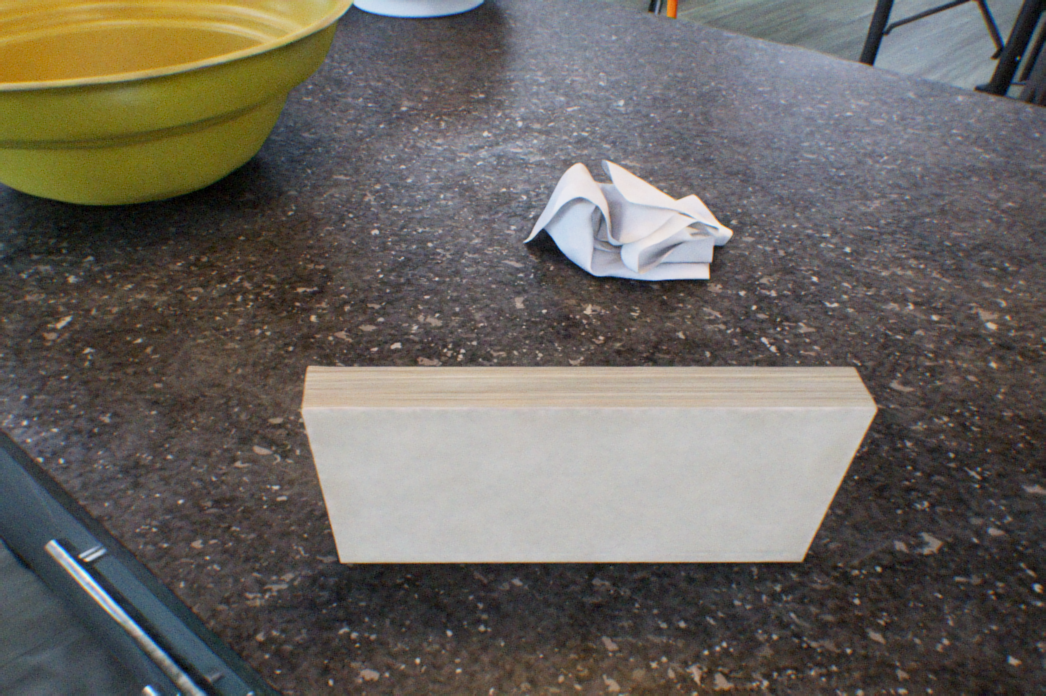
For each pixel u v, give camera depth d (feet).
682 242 1.695
